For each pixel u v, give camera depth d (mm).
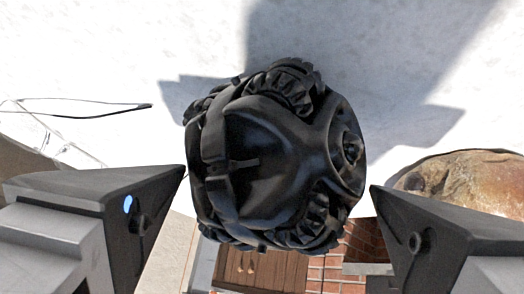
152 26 114
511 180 127
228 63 127
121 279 61
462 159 146
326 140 85
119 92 164
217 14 104
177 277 1969
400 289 72
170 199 95
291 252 1607
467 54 96
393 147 164
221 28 110
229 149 95
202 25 110
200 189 105
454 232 54
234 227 93
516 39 85
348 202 96
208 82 142
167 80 146
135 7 106
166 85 150
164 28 114
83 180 62
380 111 137
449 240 56
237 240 109
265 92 91
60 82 164
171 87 151
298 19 100
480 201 132
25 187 52
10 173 1339
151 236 79
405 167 184
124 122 198
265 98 87
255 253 1780
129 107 178
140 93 161
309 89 94
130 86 156
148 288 1785
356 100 134
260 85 90
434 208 71
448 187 147
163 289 1863
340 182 87
